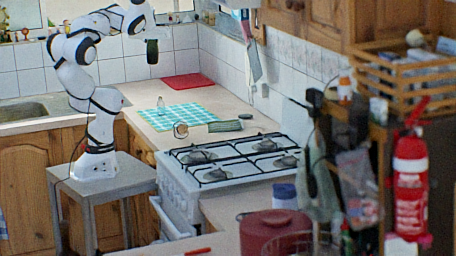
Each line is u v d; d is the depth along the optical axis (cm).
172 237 359.9
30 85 488.4
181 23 512.3
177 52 513.5
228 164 337.8
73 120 438.1
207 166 349.2
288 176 330.7
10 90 485.3
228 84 473.4
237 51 450.5
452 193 236.7
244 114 422.4
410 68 223.5
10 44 478.7
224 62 474.4
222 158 351.0
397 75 224.7
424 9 259.0
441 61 225.8
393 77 226.3
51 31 490.0
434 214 236.4
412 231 223.9
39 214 446.3
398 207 224.1
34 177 440.5
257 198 317.0
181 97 466.5
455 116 232.4
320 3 267.7
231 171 341.7
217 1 328.8
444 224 238.5
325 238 274.4
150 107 450.1
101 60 498.9
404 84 225.1
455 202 213.6
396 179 222.6
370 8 251.4
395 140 225.5
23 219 444.1
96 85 501.6
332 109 250.6
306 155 258.8
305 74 369.6
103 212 458.2
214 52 489.1
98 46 496.2
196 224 326.3
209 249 274.2
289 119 376.0
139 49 505.0
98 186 366.5
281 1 297.8
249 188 325.3
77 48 342.5
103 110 368.7
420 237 224.2
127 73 506.2
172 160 359.0
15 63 482.6
